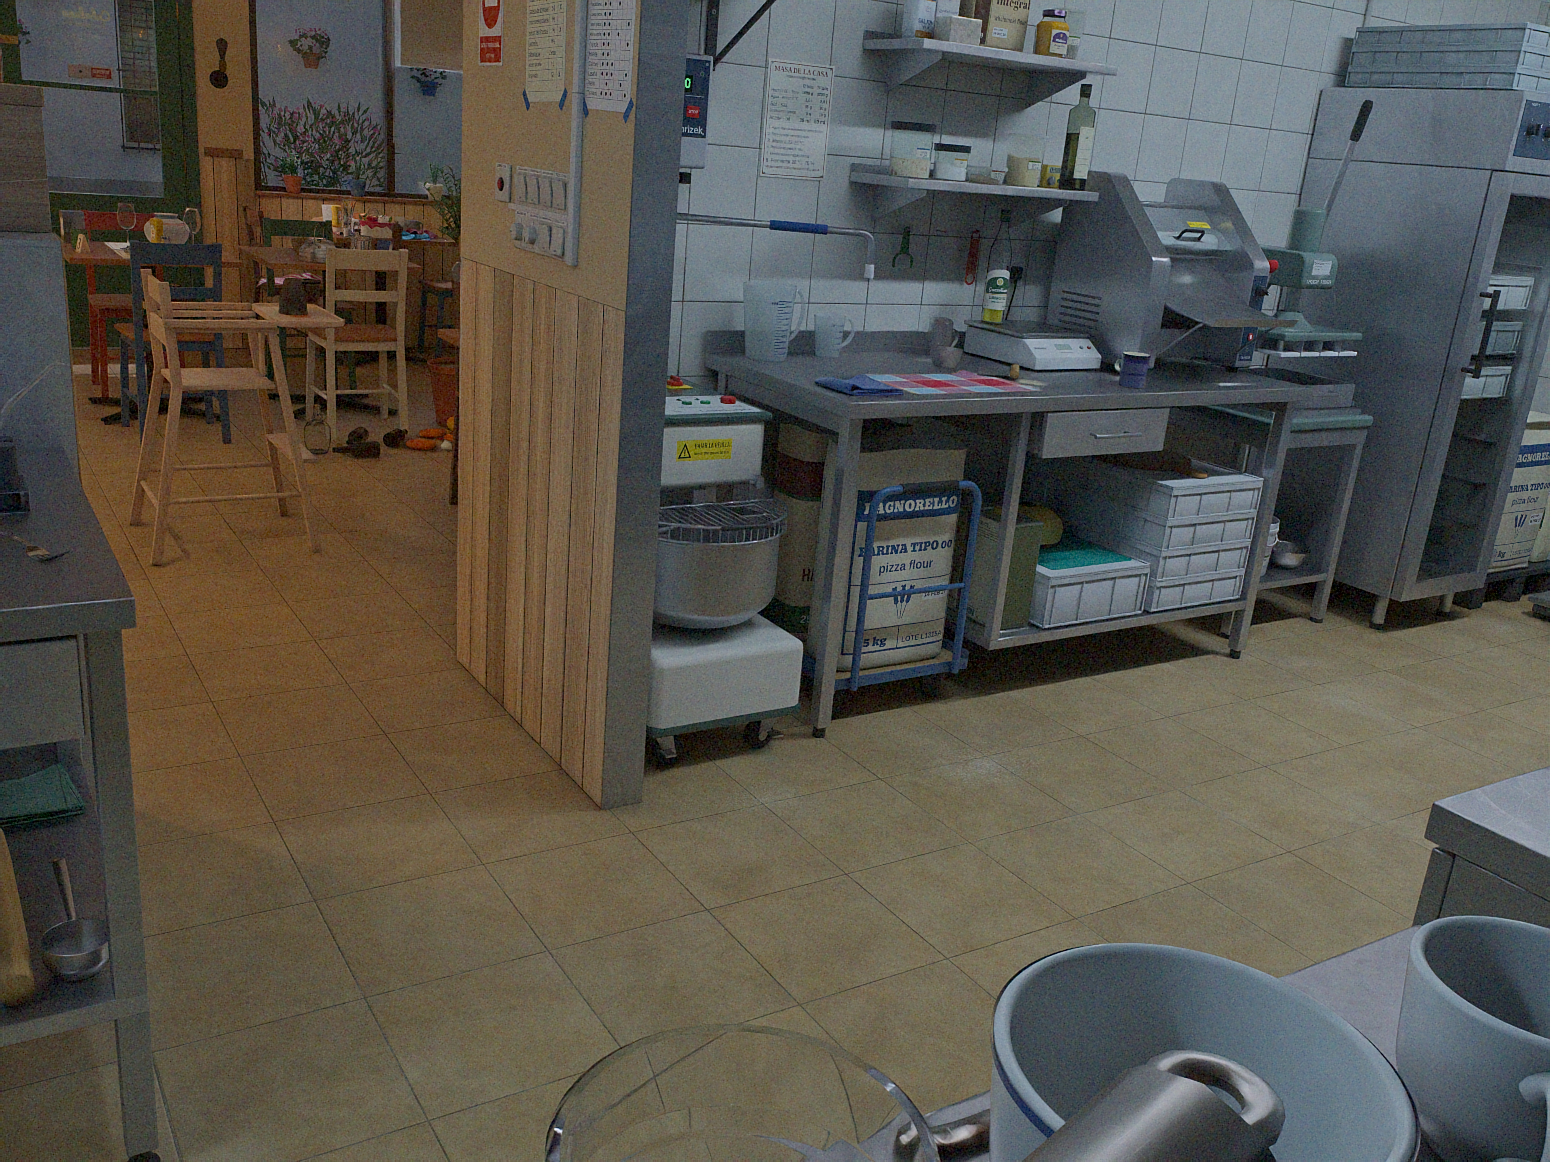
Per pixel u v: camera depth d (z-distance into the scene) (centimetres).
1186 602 408.9
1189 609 408.6
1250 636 451.5
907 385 342.5
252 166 780.5
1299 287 430.1
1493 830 122.3
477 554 351.0
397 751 317.8
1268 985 31.2
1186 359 439.3
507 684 341.5
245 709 332.7
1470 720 394.9
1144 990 32.2
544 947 247.2
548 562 310.6
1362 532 467.3
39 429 222.2
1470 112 421.2
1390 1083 28.0
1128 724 370.4
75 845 211.2
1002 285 397.8
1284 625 465.9
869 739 346.7
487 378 332.5
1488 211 419.7
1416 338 443.6
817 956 251.7
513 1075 213.3
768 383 342.0
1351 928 277.4
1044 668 406.4
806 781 320.7
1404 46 442.6
